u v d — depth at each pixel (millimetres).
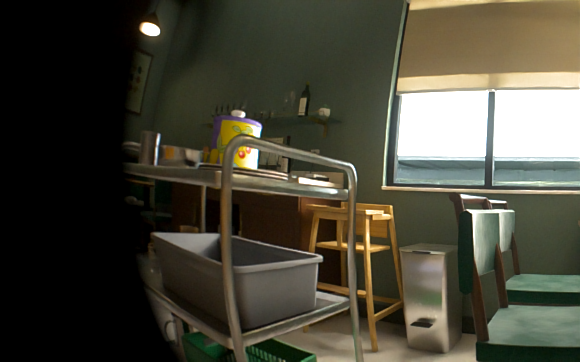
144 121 2551
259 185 614
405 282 1861
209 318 530
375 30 2539
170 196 2090
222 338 449
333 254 2207
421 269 1863
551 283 1660
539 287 1567
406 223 2315
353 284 943
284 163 2156
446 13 2555
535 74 2431
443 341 1811
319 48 2567
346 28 2568
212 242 871
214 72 2684
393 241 2172
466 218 899
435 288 1846
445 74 2478
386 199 2347
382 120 2428
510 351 834
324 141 2444
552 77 2420
